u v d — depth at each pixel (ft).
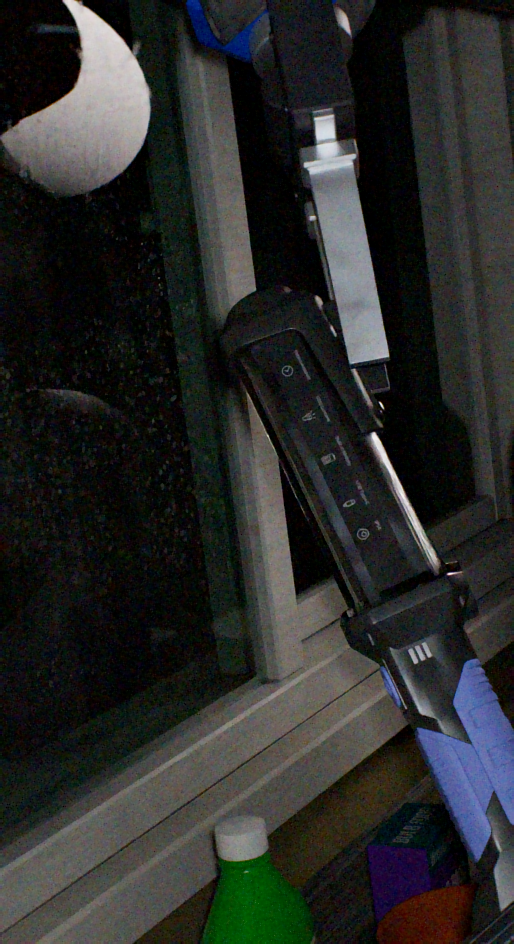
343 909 4.196
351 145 2.542
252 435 4.366
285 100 2.584
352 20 2.774
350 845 4.340
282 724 4.408
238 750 4.209
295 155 2.610
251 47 2.748
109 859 3.722
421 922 3.665
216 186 4.245
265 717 4.331
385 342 2.470
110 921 3.534
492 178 5.994
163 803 3.908
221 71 4.270
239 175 4.337
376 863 3.924
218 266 4.291
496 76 5.900
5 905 3.396
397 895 3.916
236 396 4.350
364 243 2.513
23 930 3.398
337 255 2.511
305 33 2.542
